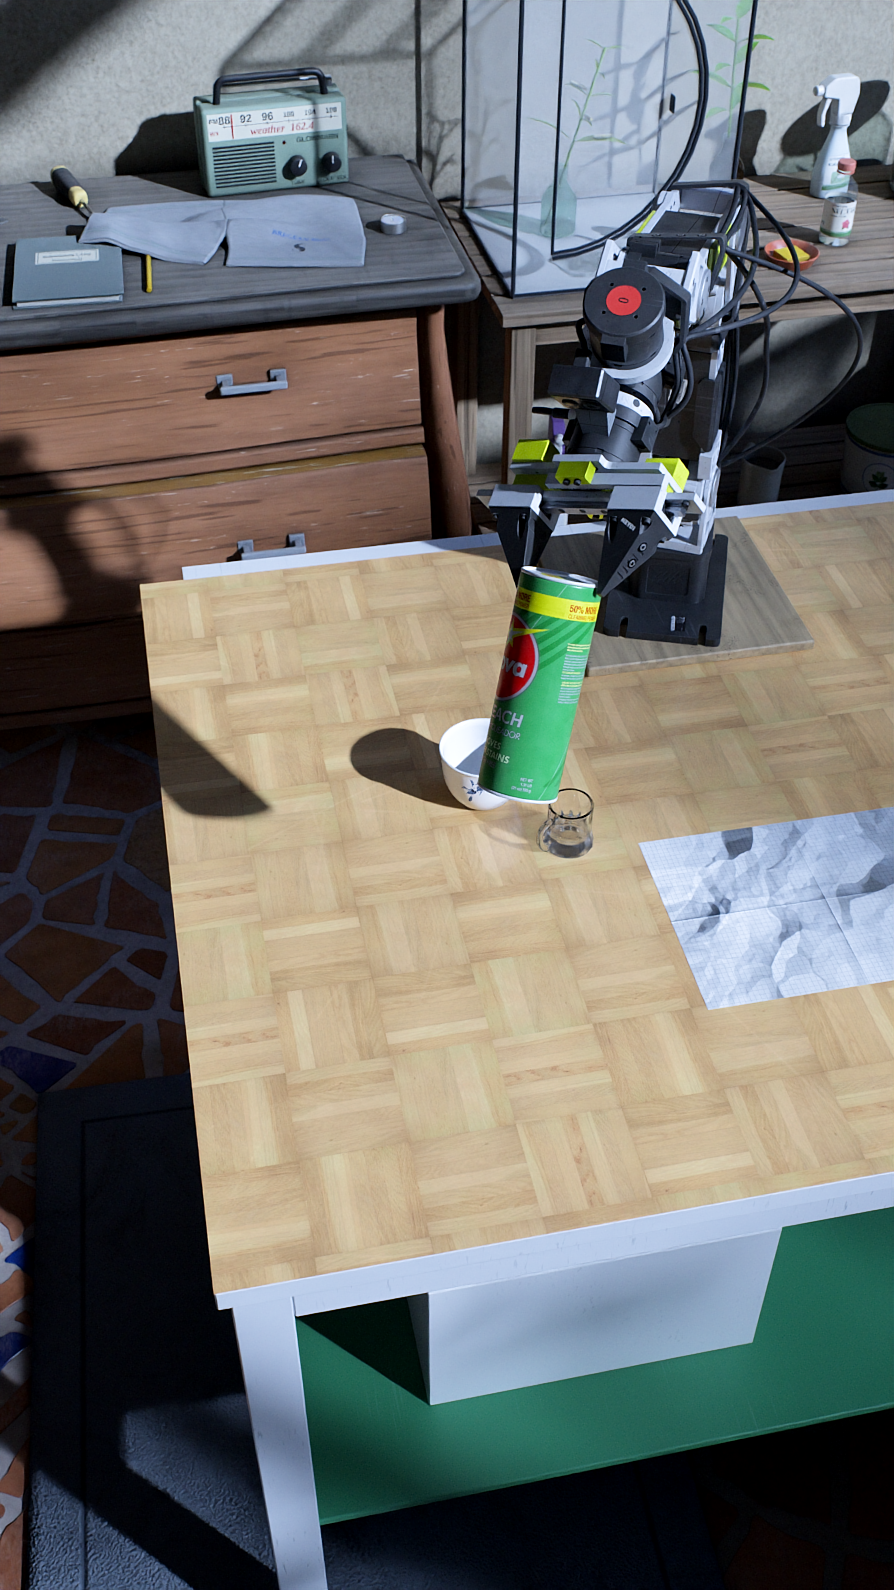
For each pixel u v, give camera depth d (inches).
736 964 55.25
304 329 92.20
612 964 55.23
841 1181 48.81
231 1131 49.96
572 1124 50.24
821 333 121.53
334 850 59.33
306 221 95.25
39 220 95.89
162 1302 78.98
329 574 72.66
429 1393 64.97
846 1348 67.66
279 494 95.38
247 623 69.83
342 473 95.90
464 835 59.97
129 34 96.60
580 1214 47.82
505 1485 63.47
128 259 91.88
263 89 100.47
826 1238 71.60
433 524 100.38
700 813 60.95
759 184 109.90
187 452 94.02
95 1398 75.27
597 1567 69.68
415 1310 65.82
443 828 60.25
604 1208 47.98
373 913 56.95
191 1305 78.87
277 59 99.47
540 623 48.21
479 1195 48.29
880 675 67.38
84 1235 81.75
